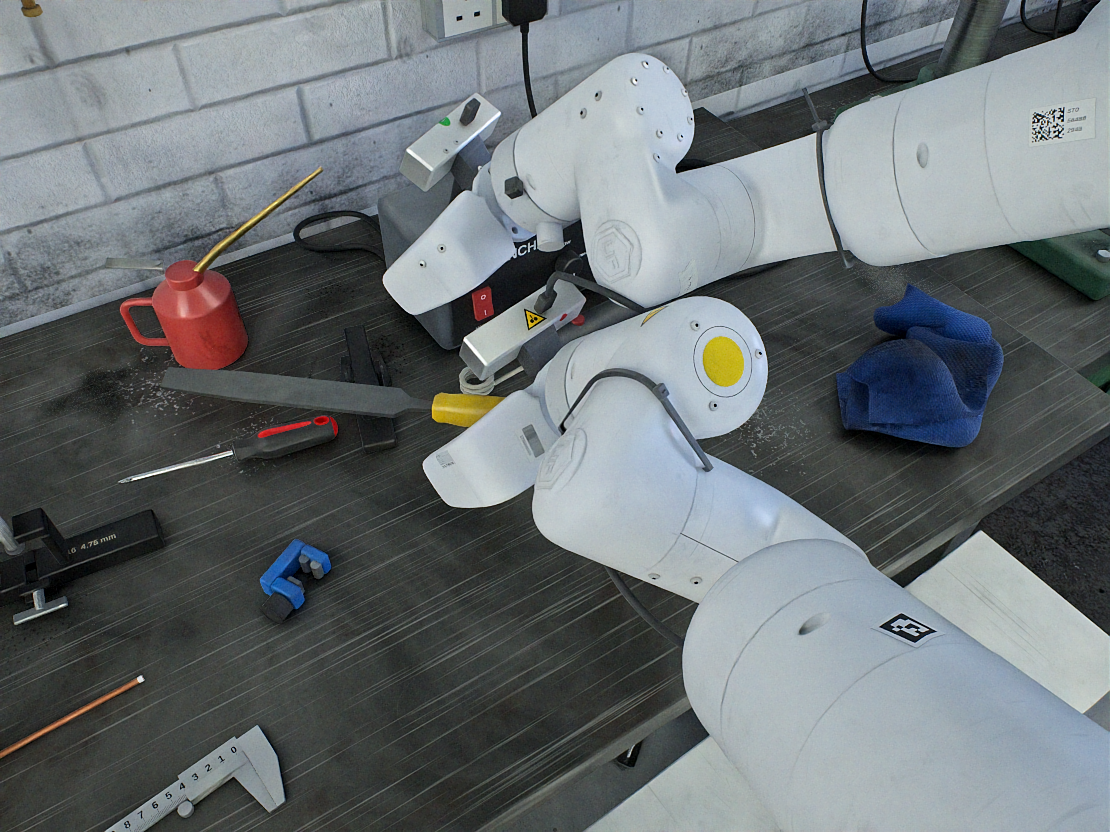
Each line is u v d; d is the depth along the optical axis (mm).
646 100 519
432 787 628
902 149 402
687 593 450
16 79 804
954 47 1195
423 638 705
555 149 553
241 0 866
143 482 803
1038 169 364
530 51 1089
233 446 800
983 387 863
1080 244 1074
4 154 840
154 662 687
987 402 893
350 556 755
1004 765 200
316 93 972
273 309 963
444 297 612
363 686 677
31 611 700
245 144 966
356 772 634
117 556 736
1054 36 1528
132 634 702
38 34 791
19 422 847
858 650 249
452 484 565
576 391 506
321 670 685
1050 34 1548
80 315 950
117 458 820
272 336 935
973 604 849
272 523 776
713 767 740
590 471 411
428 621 715
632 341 454
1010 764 200
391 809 617
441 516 785
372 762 639
